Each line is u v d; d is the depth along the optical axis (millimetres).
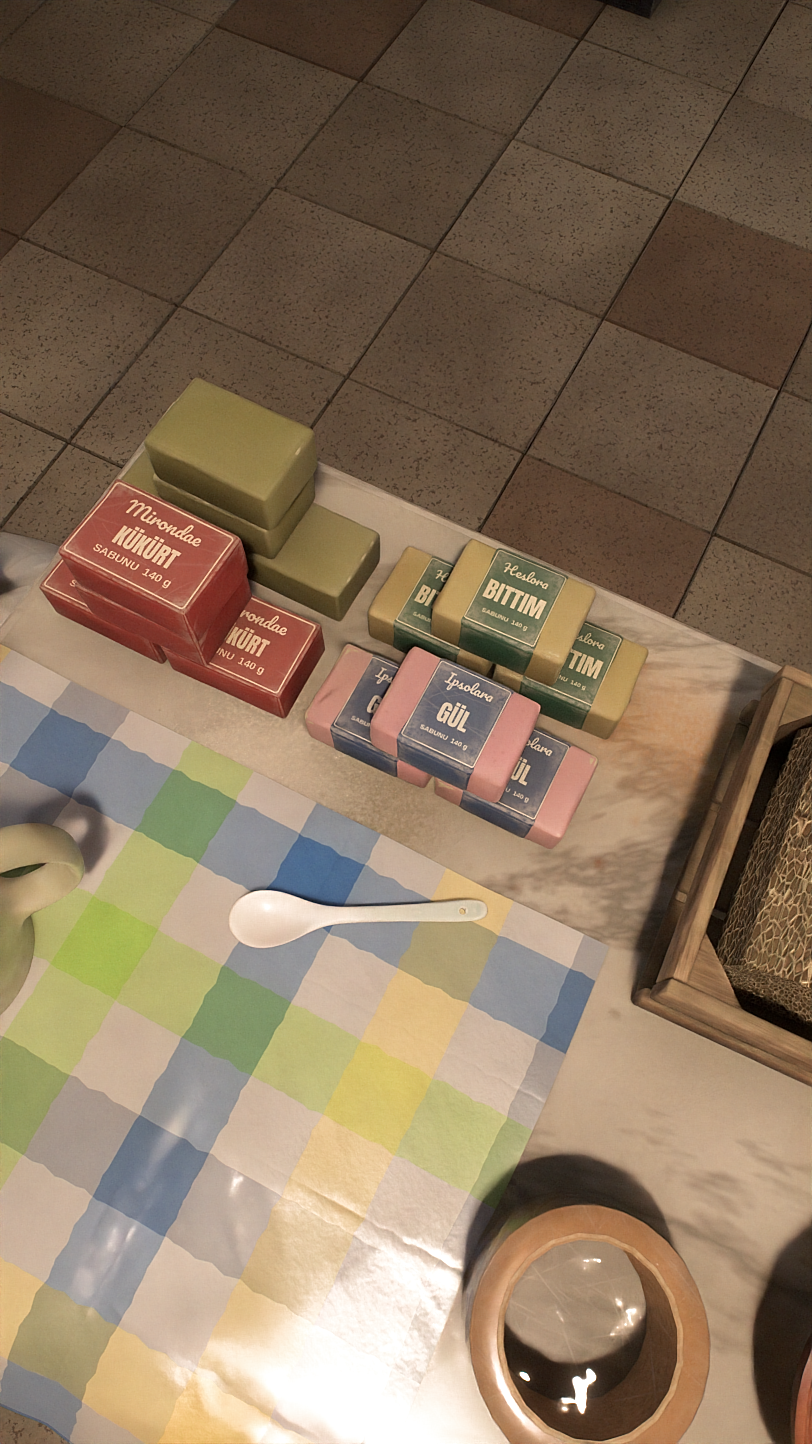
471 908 502
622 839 525
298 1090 472
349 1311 439
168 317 1442
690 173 1585
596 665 525
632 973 499
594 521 1332
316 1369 430
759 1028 423
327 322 1445
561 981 495
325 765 535
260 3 1704
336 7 1707
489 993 492
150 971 490
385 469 1352
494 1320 397
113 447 1350
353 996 488
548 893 513
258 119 1598
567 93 1645
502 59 1671
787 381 1433
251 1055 476
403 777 525
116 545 466
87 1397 431
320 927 492
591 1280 447
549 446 1376
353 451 1361
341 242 1505
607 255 1513
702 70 1678
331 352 1425
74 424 1363
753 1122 475
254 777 530
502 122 1614
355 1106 470
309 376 1407
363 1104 471
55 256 1475
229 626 519
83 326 1427
